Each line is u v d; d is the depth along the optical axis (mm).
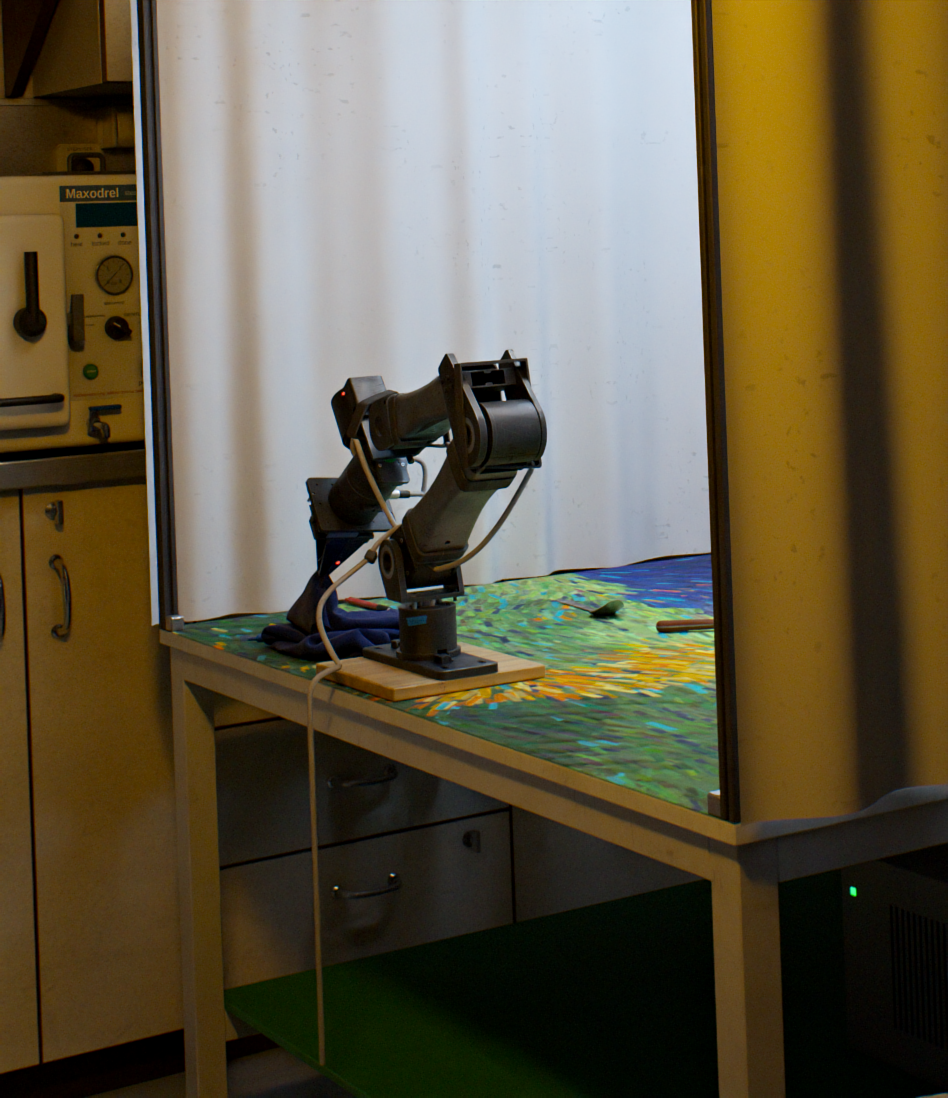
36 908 3086
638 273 3336
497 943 3062
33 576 3093
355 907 3360
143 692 3179
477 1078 2572
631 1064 2598
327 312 3062
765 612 1840
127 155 3805
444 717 2284
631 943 3040
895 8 1927
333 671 2429
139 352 3193
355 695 2416
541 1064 2608
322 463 3059
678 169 3377
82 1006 3118
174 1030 3194
